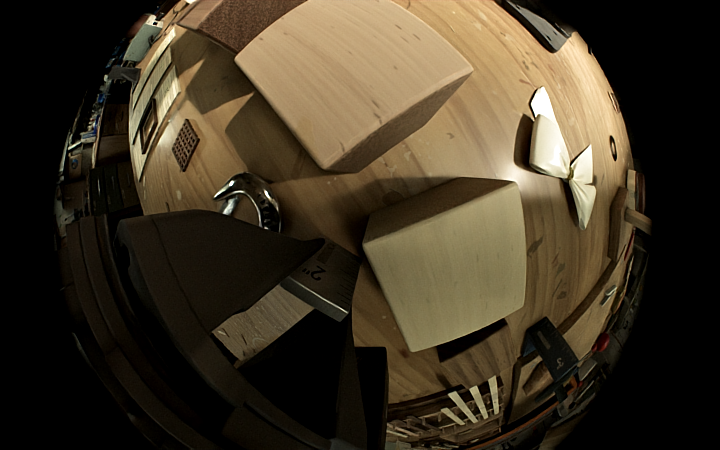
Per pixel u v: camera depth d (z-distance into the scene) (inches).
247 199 4.59
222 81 3.65
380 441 2.24
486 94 2.91
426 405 6.01
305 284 2.70
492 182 2.17
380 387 3.84
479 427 8.63
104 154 13.70
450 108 3.24
